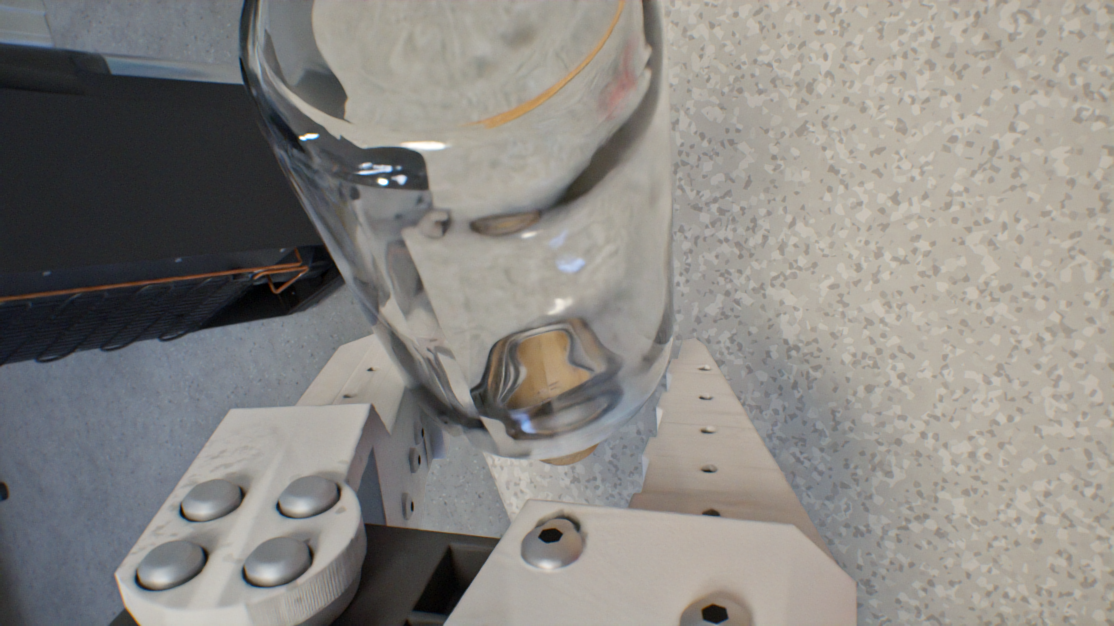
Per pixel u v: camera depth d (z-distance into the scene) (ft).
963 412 0.623
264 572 0.276
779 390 0.691
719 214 0.700
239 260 3.967
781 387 0.690
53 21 6.261
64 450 6.835
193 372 5.900
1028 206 0.588
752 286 0.692
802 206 0.665
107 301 3.551
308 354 5.310
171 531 0.304
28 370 6.972
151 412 6.195
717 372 0.464
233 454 0.344
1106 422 0.579
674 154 0.713
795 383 0.684
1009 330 0.602
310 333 5.281
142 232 3.568
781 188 0.672
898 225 0.631
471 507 4.791
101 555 6.736
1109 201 0.564
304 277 4.783
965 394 0.621
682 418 0.419
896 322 0.640
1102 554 0.589
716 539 0.298
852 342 0.658
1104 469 0.583
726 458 0.384
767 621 0.264
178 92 4.002
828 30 0.641
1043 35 0.572
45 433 6.949
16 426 7.165
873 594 0.671
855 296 0.653
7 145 3.317
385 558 0.322
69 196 3.408
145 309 3.824
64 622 7.130
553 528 0.301
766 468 0.374
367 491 0.376
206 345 5.797
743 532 0.300
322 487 0.312
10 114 3.378
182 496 0.322
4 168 3.270
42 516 7.117
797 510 0.345
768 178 0.676
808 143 0.657
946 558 0.641
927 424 0.637
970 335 0.615
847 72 0.637
